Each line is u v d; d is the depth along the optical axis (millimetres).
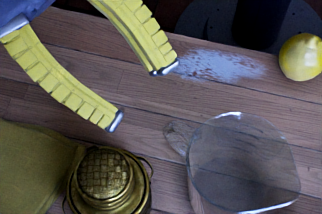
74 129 746
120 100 765
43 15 827
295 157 729
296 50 716
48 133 740
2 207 695
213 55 797
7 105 761
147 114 756
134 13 408
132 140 739
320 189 710
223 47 803
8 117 753
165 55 415
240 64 791
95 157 587
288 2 1501
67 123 750
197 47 803
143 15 410
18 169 717
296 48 717
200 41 808
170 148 734
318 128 747
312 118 753
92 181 575
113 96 768
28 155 725
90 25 819
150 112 758
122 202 605
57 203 701
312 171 720
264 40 1643
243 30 1625
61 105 761
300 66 719
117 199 578
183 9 1926
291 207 699
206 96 768
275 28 1599
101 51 800
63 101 399
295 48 717
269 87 774
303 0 1885
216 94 769
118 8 407
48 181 708
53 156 723
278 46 1696
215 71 785
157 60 415
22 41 390
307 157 729
